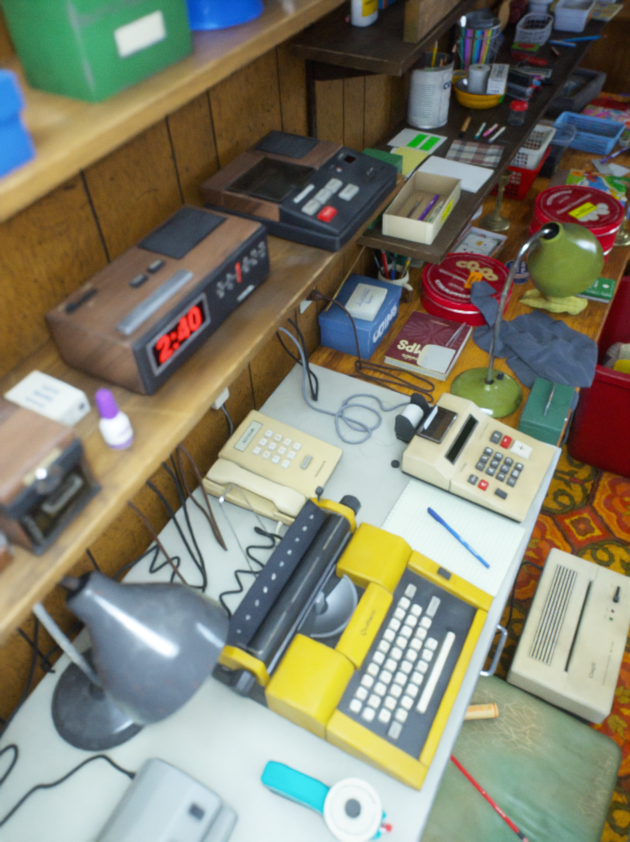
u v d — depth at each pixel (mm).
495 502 1178
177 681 672
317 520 1065
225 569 1143
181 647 677
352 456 1308
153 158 914
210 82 626
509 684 1275
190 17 675
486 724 1213
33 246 781
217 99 996
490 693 1250
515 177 2078
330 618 994
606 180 2079
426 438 1233
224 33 676
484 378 1533
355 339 1601
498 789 1140
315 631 974
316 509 1071
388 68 1040
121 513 1138
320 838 867
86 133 523
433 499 1224
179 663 673
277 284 882
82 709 963
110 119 540
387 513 1213
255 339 806
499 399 1494
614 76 3325
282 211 915
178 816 811
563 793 1133
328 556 1015
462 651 990
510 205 2113
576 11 1988
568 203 1841
